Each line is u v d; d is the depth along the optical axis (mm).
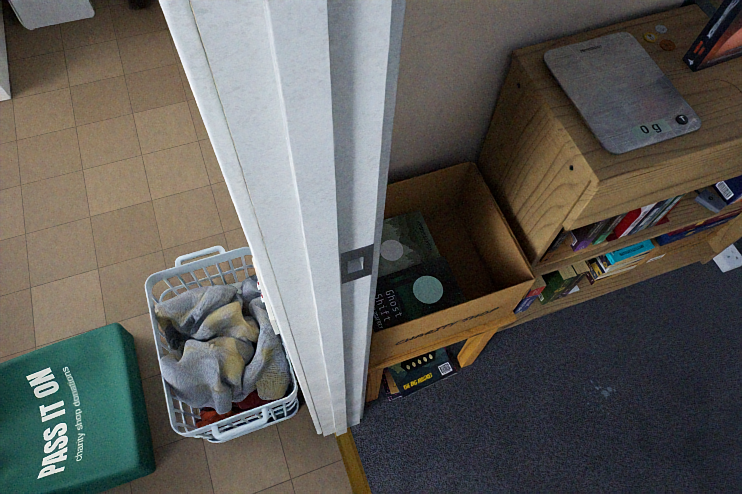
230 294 1324
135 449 1297
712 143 831
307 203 407
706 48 862
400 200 1169
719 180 980
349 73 321
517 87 939
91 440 1342
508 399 1496
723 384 1537
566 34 950
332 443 1427
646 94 848
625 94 846
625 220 1235
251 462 1399
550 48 912
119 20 2111
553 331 1591
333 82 323
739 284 1683
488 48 909
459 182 1192
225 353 1227
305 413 1459
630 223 1221
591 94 844
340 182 418
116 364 1397
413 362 1523
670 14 961
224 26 265
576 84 853
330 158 368
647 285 1671
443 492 1383
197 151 1841
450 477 1399
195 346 1237
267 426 1441
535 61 897
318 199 407
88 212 1718
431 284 1105
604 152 816
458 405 1484
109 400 1369
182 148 1845
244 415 1180
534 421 1471
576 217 889
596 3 908
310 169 371
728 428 1482
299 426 1444
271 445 1420
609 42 898
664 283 1676
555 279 1425
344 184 423
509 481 1400
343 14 283
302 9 259
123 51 2038
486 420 1468
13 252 1646
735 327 1618
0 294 1584
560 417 1479
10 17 2096
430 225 1274
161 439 1417
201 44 282
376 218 509
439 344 1146
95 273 1624
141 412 1379
